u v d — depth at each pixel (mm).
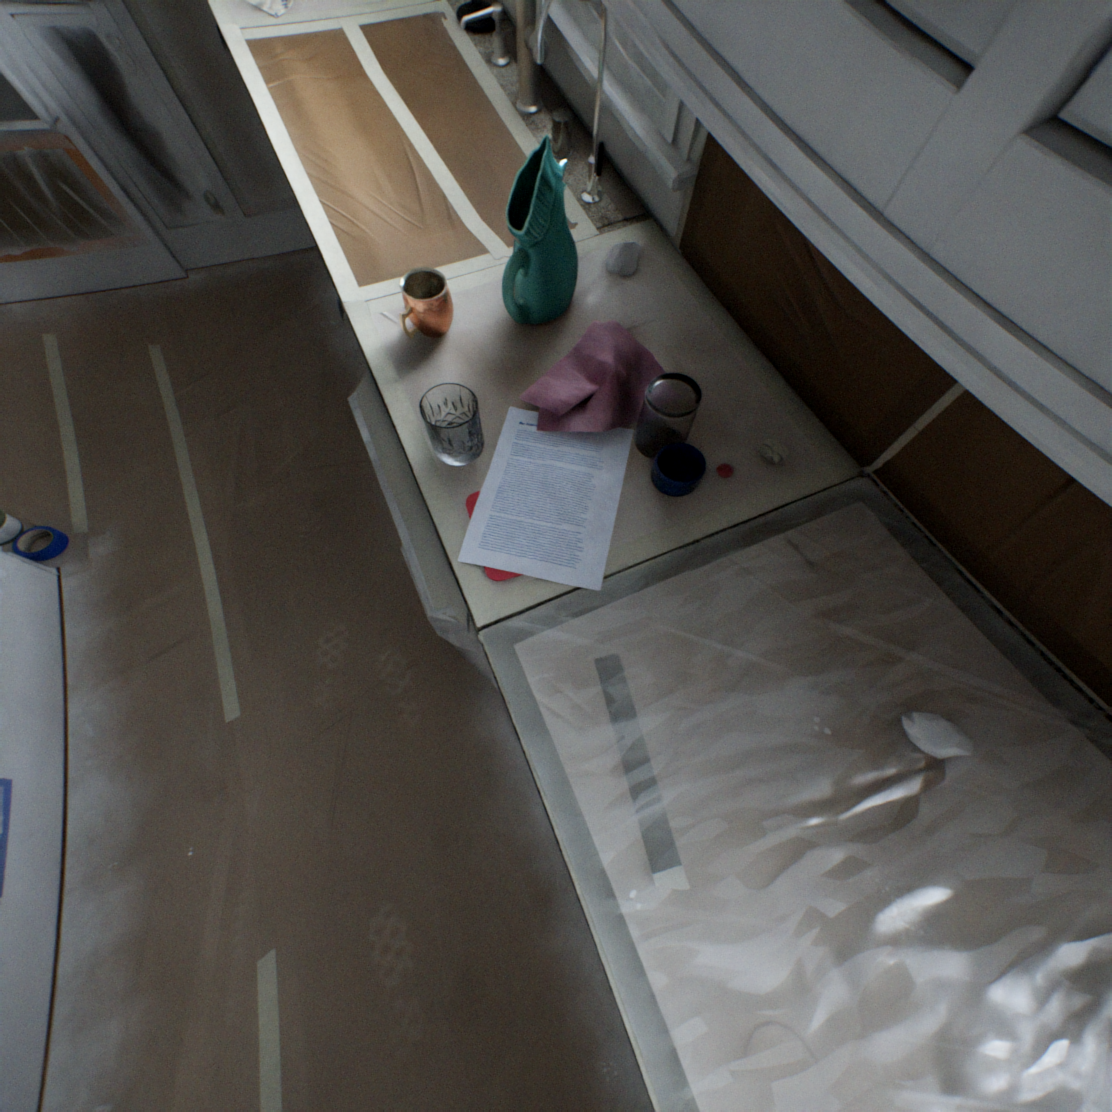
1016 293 277
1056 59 247
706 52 397
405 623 1637
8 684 1416
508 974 1269
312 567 1721
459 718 1511
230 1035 1240
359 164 1135
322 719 1511
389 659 1586
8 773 1336
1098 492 277
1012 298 279
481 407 849
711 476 791
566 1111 1184
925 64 287
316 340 2168
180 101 1948
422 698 1535
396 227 1061
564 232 830
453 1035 1228
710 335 920
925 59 288
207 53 1889
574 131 1172
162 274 2268
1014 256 274
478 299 958
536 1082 1200
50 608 1632
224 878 1355
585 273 989
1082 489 576
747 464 801
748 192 822
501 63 1263
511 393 862
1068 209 254
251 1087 1208
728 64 389
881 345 700
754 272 853
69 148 1914
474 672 1569
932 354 319
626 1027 516
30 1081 1214
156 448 1923
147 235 2149
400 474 874
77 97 1879
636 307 951
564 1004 1248
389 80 1276
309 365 2109
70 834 1405
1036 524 623
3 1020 1195
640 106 974
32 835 1343
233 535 1772
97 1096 1215
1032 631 675
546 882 1341
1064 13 243
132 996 1273
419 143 1183
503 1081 1200
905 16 299
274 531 1780
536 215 766
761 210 787
